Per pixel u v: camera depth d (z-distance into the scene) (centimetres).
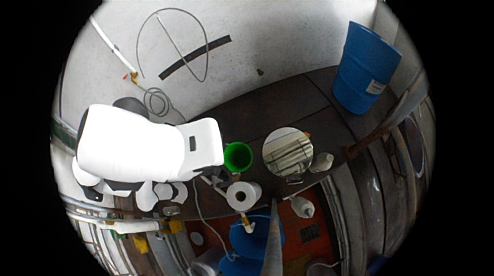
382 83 23.6
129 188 8.7
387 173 29.9
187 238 110.5
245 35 50.1
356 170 45.1
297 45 61.3
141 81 47.8
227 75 72.9
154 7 15.8
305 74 84.1
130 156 6.8
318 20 40.0
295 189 54.5
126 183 8.2
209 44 48.7
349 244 33.0
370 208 28.7
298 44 60.5
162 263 43.3
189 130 14.0
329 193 73.1
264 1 30.7
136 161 7.4
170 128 13.1
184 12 27.0
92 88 21.1
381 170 34.0
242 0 29.2
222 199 62.4
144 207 34.0
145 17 17.7
